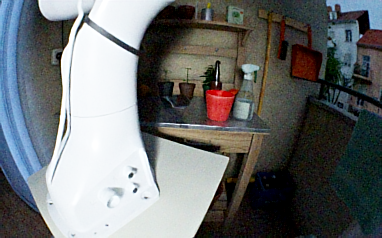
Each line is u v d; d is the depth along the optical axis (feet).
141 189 0.706
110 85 0.489
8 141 1.073
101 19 0.360
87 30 0.359
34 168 1.464
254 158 1.920
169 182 0.832
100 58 0.427
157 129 1.784
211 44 2.694
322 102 2.533
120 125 0.569
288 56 2.700
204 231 2.933
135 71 0.600
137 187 0.627
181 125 1.677
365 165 0.686
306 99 3.051
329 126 2.331
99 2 0.327
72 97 0.443
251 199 3.774
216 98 1.657
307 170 2.888
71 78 0.415
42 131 1.538
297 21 2.321
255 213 3.384
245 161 1.986
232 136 1.807
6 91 0.918
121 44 0.443
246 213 3.410
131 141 0.627
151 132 1.801
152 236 0.503
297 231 2.546
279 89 2.992
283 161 3.746
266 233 2.750
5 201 1.387
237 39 2.612
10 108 1.023
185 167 0.970
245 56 2.762
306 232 2.218
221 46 2.704
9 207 1.365
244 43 2.453
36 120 1.402
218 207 2.894
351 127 1.708
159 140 1.261
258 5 2.318
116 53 0.460
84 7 0.406
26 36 0.874
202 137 1.816
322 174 2.341
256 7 2.340
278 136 3.436
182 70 2.899
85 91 0.443
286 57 2.713
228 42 2.668
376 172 0.517
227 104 1.695
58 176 0.414
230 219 2.511
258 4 2.309
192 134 1.802
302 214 2.617
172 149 1.154
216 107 1.711
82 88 0.436
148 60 2.818
